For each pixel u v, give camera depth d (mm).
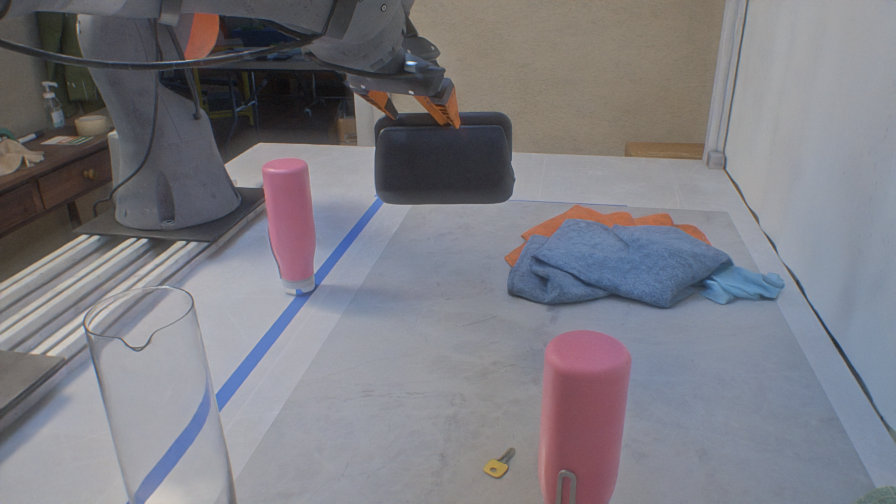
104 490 710
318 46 630
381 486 712
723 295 1067
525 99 2464
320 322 1027
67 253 1173
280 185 1011
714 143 1720
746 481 711
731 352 937
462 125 877
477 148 869
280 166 1019
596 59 2362
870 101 900
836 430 783
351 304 1075
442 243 1291
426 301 1082
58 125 2248
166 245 1282
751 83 1517
